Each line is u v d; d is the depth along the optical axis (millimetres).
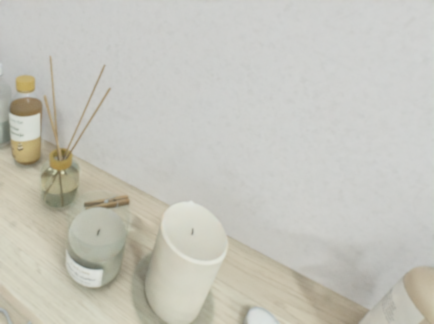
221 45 306
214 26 303
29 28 454
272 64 286
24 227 355
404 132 249
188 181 390
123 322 274
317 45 261
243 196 354
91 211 333
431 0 214
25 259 318
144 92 379
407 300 220
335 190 295
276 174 322
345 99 264
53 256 325
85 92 436
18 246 331
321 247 323
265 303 309
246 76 303
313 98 277
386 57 239
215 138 347
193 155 372
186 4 311
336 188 294
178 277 244
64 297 287
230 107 324
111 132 436
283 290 325
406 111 244
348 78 257
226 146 343
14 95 536
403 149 254
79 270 280
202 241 258
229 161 347
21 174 439
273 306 307
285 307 308
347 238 305
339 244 311
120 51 377
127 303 290
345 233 304
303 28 263
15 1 450
